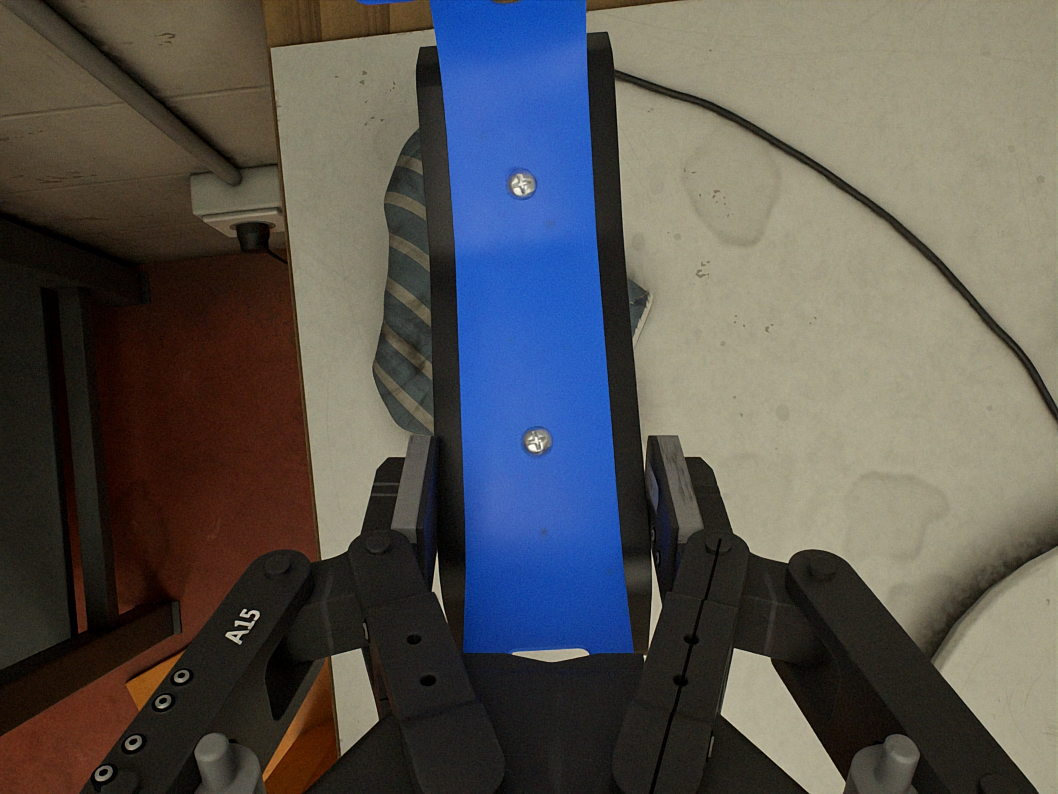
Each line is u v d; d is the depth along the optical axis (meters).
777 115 0.538
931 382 0.531
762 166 0.537
